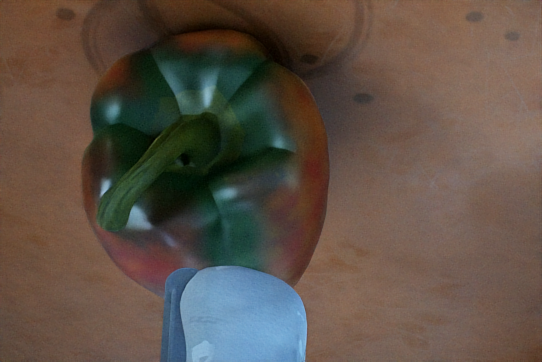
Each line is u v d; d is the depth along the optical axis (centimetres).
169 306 11.0
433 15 35.2
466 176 42.0
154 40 38.3
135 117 34.9
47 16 38.1
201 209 33.5
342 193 44.3
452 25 35.4
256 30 37.1
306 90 34.9
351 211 45.2
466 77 37.4
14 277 54.8
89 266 52.6
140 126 35.0
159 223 33.3
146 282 35.2
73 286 54.6
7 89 41.9
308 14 36.0
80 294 55.2
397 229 45.8
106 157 34.3
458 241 45.9
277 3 35.8
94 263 52.3
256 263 35.0
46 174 46.5
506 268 47.0
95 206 34.2
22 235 51.1
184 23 37.3
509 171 41.4
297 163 33.7
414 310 51.3
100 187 34.0
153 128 35.2
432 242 46.2
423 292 49.8
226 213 33.7
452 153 41.0
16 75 41.1
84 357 61.5
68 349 60.9
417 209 44.4
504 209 43.5
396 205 44.4
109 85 35.3
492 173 41.6
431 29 35.7
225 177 33.7
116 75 35.4
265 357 10.2
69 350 61.0
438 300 50.2
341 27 36.3
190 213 33.4
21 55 40.1
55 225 49.9
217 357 10.0
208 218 33.5
